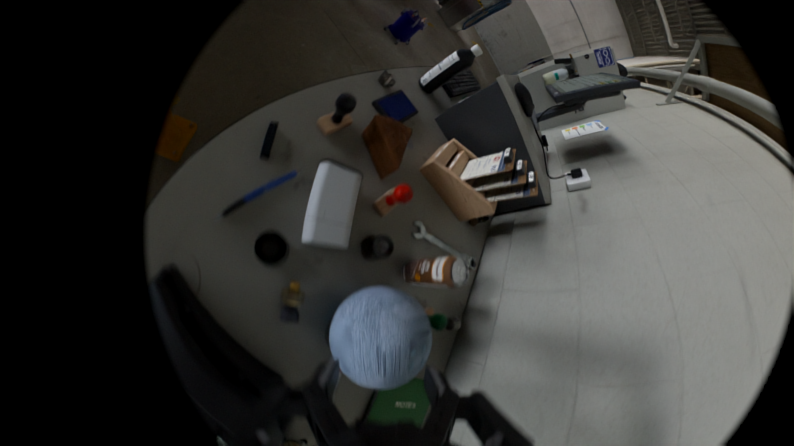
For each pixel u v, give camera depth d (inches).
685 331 6.46
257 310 4.56
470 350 15.02
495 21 168.60
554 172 28.05
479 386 12.17
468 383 12.73
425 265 10.89
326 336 7.26
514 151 15.73
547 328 13.10
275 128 5.35
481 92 14.66
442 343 14.74
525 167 15.77
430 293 14.69
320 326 7.14
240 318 3.70
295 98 6.25
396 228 12.75
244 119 3.87
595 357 9.58
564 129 38.74
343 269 8.99
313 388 2.18
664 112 22.31
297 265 6.78
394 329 6.46
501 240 23.49
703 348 4.78
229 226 3.88
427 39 75.32
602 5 94.18
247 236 4.68
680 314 7.40
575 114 38.72
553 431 7.28
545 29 160.05
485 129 17.71
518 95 15.70
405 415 9.20
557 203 22.67
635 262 12.22
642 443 3.55
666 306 8.51
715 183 9.46
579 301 13.21
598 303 12.13
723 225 7.43
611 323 10.52
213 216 3.12
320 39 26.03
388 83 11.95
